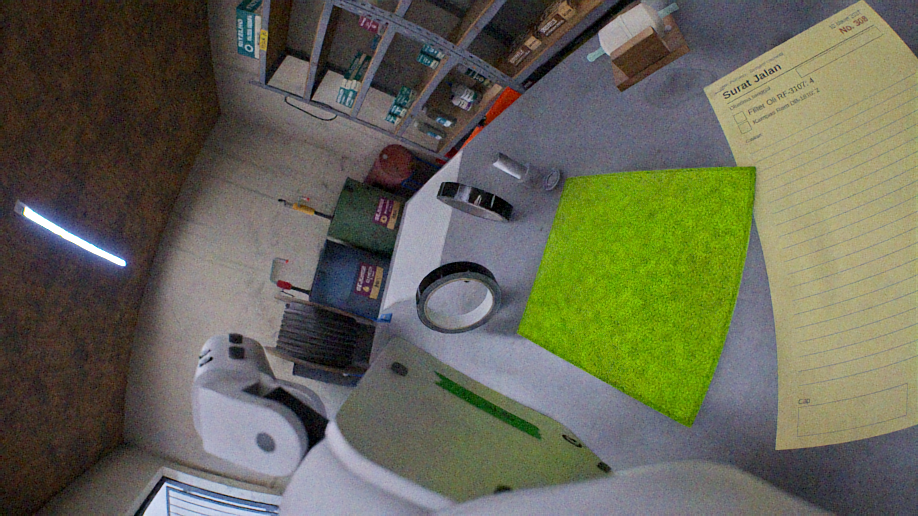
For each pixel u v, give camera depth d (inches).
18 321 17.58
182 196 90.20
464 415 2.66
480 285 18.68
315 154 121.07
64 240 32.09
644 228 9.83
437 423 2.16
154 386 72.44
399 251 36.36
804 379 4.18
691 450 6.17
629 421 8.25
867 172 3.26
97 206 42.70
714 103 8.10
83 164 33.56
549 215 14.99
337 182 123.96
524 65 56.86
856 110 3.36
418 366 3.45
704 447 5.89
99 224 45.06
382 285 100.82
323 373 88.11
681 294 8.00
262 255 103.78
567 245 13.05
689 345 7.29
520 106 20.94
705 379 6.53
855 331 3.25
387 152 110.86
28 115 13.49
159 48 44.28
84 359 41.63
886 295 2.59
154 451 65.28
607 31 10.82
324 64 76.37
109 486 35.10
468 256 21.11
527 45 54.24
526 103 20.29
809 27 4.29
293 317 26.35
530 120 19.17
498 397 4.12
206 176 96.26
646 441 7.47
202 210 93.99
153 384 72.40
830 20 3.40
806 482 3.02
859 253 3.47
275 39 61.14
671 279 8.44
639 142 11.05
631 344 9.03
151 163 63.54
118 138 43.69
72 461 27.34
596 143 13.30
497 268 17.64
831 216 4.31
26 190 17.85
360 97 71.10
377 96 91.26
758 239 6.29
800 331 4.65
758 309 5.88
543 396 11.78
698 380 6.70
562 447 3.15
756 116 6.60
